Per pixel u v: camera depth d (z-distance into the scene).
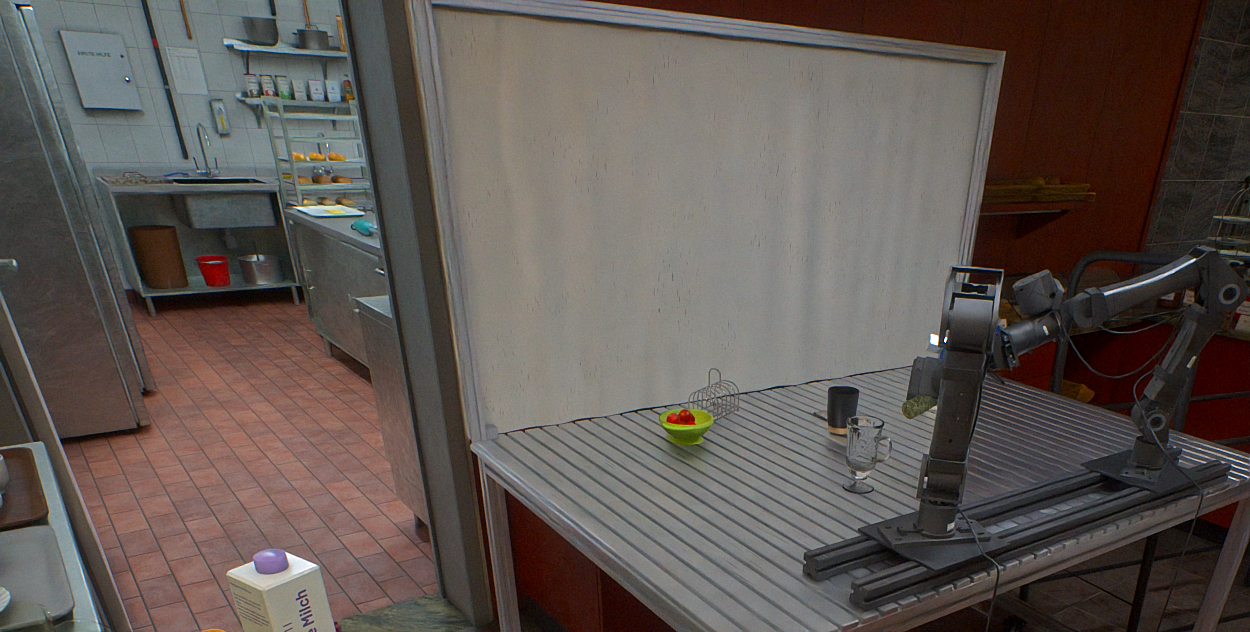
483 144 1.716
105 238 4.475
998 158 3.571
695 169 2.004
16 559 1.356
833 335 2.472
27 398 2.195
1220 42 4.190
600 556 1.574
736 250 2.167
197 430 4.471
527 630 2.942
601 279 1.984
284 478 3.978
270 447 4.308
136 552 3.299
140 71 6.377
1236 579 3.528
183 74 6.528
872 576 1.380
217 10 6.497
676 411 2.042
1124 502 1.706
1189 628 2.647
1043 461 2.014
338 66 7.112
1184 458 2.072
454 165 1.698
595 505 1.671
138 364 4.796
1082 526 1.651
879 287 2.501
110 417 4.274
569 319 1.990
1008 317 3.235
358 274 4.631
